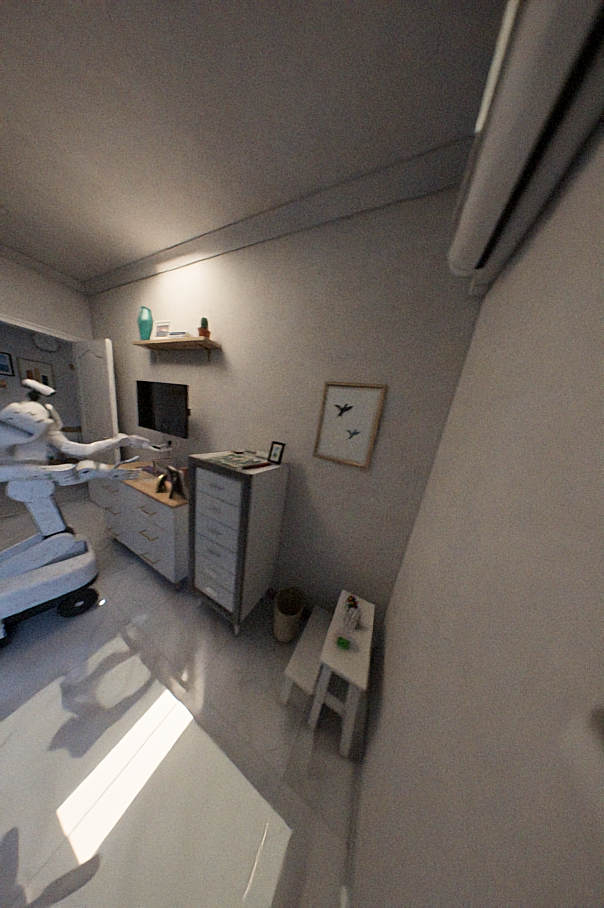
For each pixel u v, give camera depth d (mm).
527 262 499
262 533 1206
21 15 581
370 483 1123
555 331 336
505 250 584
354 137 749
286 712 977
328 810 734
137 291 1807
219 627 1321
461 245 587
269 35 565
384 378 1011
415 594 733
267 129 763
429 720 416
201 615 1380
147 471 1824
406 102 648
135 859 601
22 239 1565
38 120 826
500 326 573
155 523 1440
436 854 293
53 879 555
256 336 1312
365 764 787
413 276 895
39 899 528
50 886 546
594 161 334
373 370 1028
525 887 176
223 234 1240
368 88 632
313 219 1027
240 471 990
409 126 699
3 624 1085
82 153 927
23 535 1830
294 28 549
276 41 574
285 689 976
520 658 248
